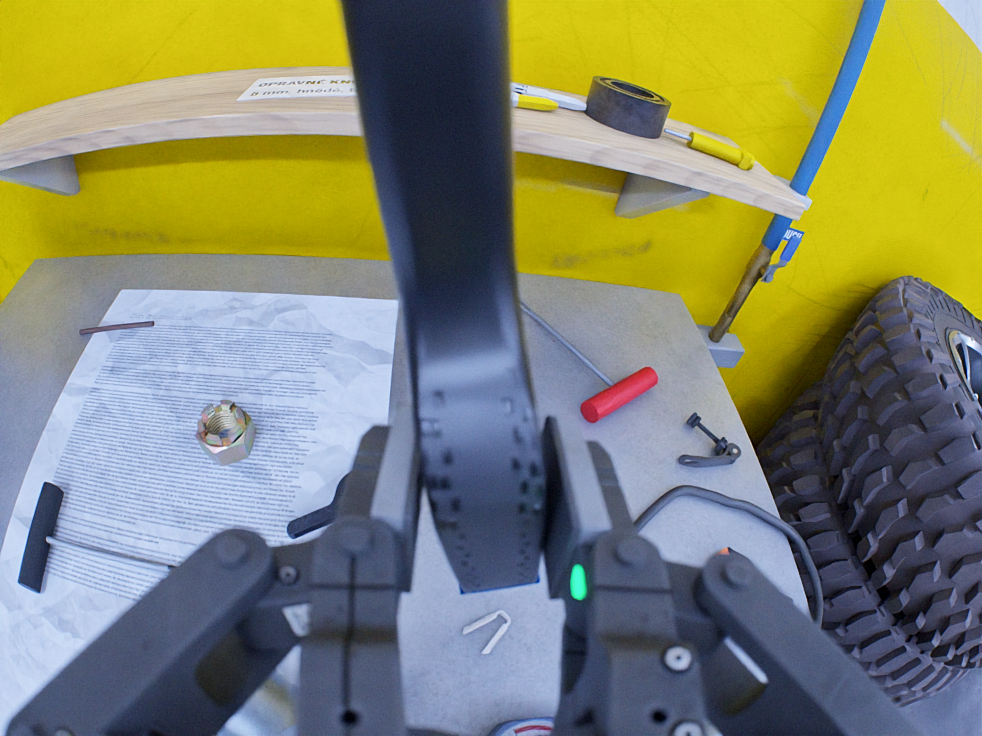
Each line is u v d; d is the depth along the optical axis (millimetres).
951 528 313
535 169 487
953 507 318
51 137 234
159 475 306
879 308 516
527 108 344
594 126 343
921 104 380
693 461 406
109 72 315
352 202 497
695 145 361
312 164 456
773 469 655
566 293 552
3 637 165
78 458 290
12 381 312
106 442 309
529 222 537
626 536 74
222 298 448
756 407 862
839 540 484
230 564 58
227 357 398
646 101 327
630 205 487
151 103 282
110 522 267
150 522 279
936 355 387
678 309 577
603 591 64
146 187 433
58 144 235
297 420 370
